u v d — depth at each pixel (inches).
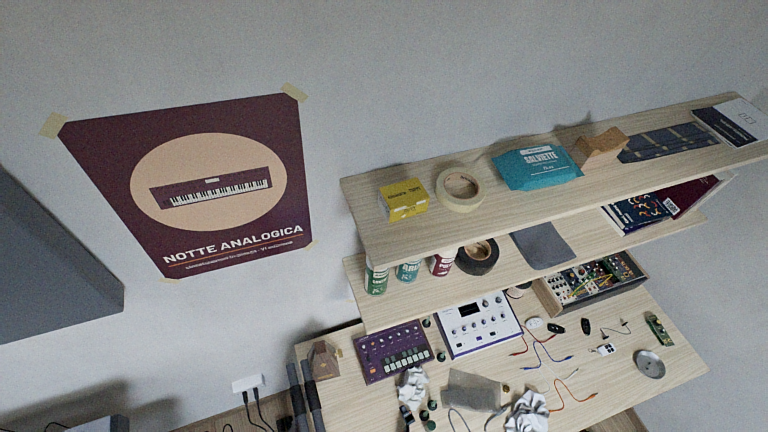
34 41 19.58
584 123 42.43
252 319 51.19
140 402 59.58
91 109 23.08
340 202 38.28
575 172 35.81
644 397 58.35
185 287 40.35
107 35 20.44
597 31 32.42
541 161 35.59
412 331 59.97
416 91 30.62
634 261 67.65
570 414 56.17
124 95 23.11
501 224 33.63
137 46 21.32
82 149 24.79
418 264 42.37
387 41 26.33
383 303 43.70
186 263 37.29
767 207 52.93
